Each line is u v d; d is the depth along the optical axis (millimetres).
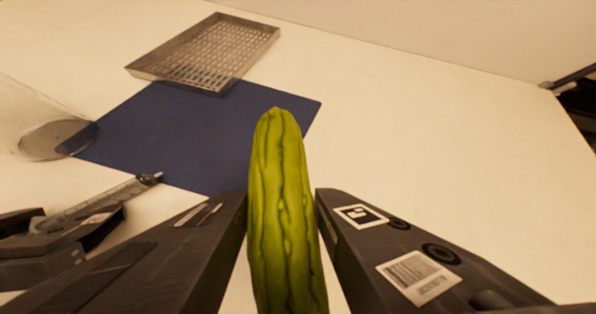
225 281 52
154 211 199
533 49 401
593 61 397
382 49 456
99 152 222
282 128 94
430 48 447
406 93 375
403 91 377
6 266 95
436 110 360
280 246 67
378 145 292
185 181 218
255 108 294
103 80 282
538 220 261
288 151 86
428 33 417
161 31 367
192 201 209
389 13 397
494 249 230
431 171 280
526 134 361
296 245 67
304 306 62
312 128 291
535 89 461
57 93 258
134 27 361
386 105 346
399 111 342
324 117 307
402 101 359
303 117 298
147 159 226
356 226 55
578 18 338
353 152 278
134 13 386
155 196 206
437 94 389
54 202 190
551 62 418
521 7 341
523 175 303
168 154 233
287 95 320
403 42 448
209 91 279
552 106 429
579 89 796
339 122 306
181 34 341
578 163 338
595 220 276
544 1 327
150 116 258
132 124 248
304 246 68
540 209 272
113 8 385
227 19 414
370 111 331
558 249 243
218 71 329
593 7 320
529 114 399
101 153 222
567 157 342
